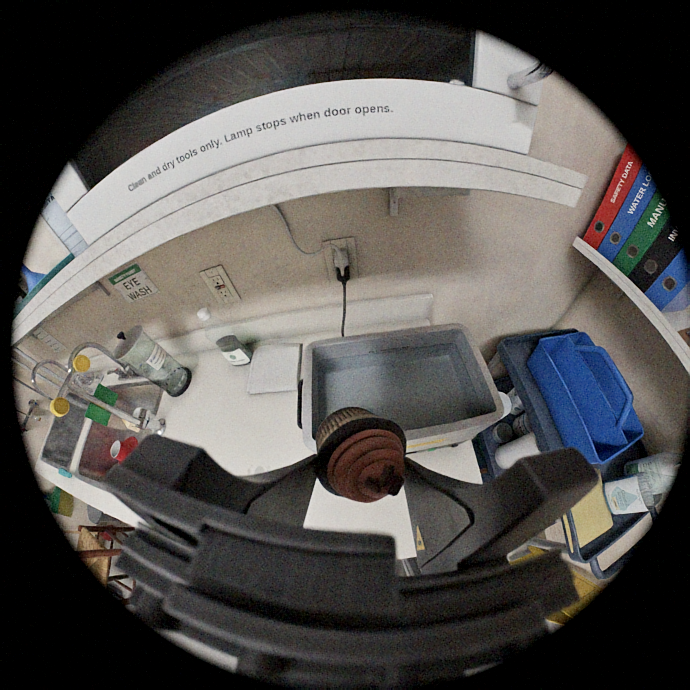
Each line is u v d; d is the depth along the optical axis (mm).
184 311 514
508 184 102
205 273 428
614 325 448
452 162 95
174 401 530
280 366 553
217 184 92
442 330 359
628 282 251
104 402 310
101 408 302
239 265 436
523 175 95
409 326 618
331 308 561
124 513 316
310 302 560
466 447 404
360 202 358
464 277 527
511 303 620
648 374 327
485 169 96
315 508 362
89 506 729
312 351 357
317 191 109
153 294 440
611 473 322
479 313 653
